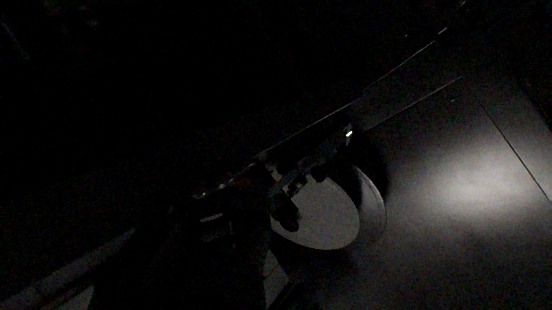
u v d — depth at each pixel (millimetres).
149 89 734
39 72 560
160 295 83
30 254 124
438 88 428
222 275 105
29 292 142
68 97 569
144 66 630
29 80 637
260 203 164
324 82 552
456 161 452
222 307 95
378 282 670
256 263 133
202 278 99
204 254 110
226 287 102
